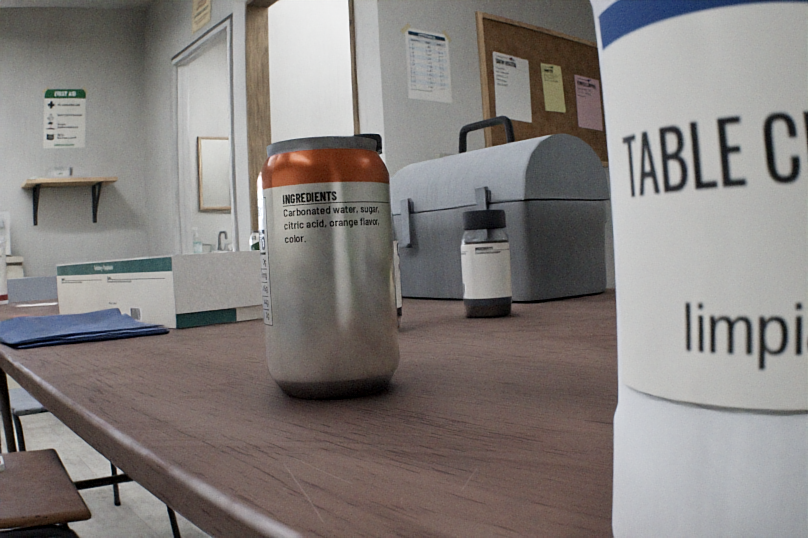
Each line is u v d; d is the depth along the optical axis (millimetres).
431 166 972
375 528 172
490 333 556
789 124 98
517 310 733
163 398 351
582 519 167
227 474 221
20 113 4124
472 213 673
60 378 418
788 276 99
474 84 2847
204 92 4958
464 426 272
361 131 2673
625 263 132
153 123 4518
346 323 330
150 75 4561
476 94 2853
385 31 2575
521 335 532
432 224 937
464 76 2814
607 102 137
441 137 2733
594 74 3333
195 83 4914
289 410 316
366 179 336
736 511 105
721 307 108
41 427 3366
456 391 340
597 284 865
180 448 254
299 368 332
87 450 2950
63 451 2916
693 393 113
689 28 108
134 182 4644
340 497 197
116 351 550
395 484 207
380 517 180
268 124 3446
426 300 947
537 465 215
